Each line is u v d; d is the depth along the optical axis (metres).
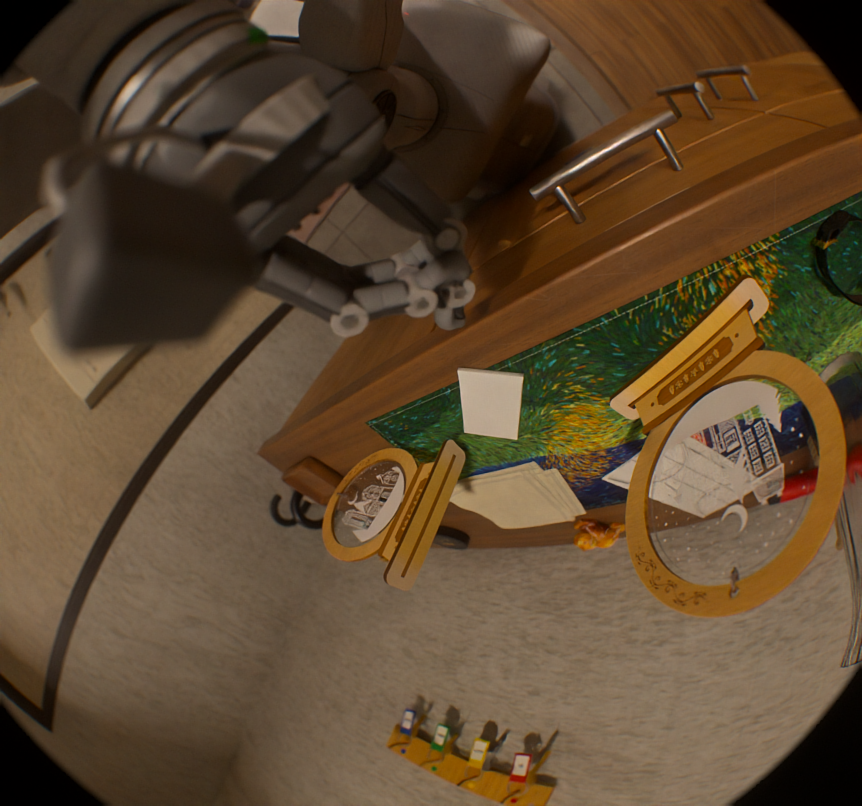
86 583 0.372
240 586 0.662
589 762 0.136
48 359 0.478
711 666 0.138
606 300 0.148
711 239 0.100
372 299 0.118
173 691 0.386
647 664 0.199
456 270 0.116
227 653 0.548
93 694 0.205
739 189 0.075
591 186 0.248
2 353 0.344
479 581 0.462
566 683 0.247
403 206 0.097
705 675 0.136
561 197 0.198
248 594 0.666
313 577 0.807
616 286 0.141
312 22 0.109
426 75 0.251
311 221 1.060
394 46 0.154
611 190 0.206
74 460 0.490
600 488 0.268
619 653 0.234
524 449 0.261
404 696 0.362
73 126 0.078
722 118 0.126
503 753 0.205
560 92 0.535
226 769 0.307
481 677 0.324
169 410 0.735
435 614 0.467
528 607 0.370
